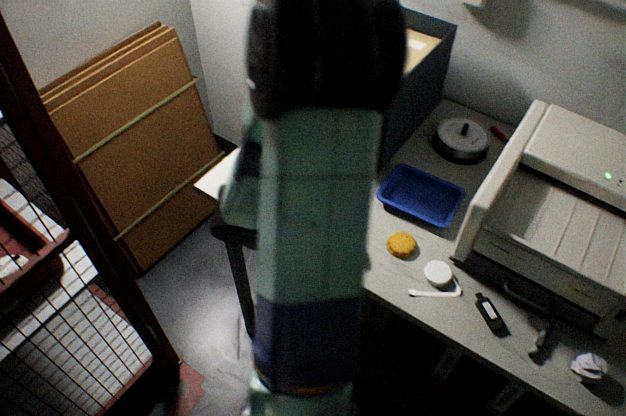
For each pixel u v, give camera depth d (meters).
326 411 0.387
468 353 0.796
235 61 1.664
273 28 0.287
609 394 0.730
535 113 0.915
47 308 1.002
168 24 1.567
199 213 1.853
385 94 0.323
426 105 1.114
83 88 1.328
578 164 0.820
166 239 1.761
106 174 1.473
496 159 1.076
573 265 0.727
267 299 0.378
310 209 0.337
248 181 0.496
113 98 1.406
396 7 0.311
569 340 0.793
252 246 0.713
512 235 0.764
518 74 1.075
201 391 1.464
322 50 0.292
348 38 0.296
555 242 0.770
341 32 0.294
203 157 1.774
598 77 0.964
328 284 0.362
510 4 0.981
